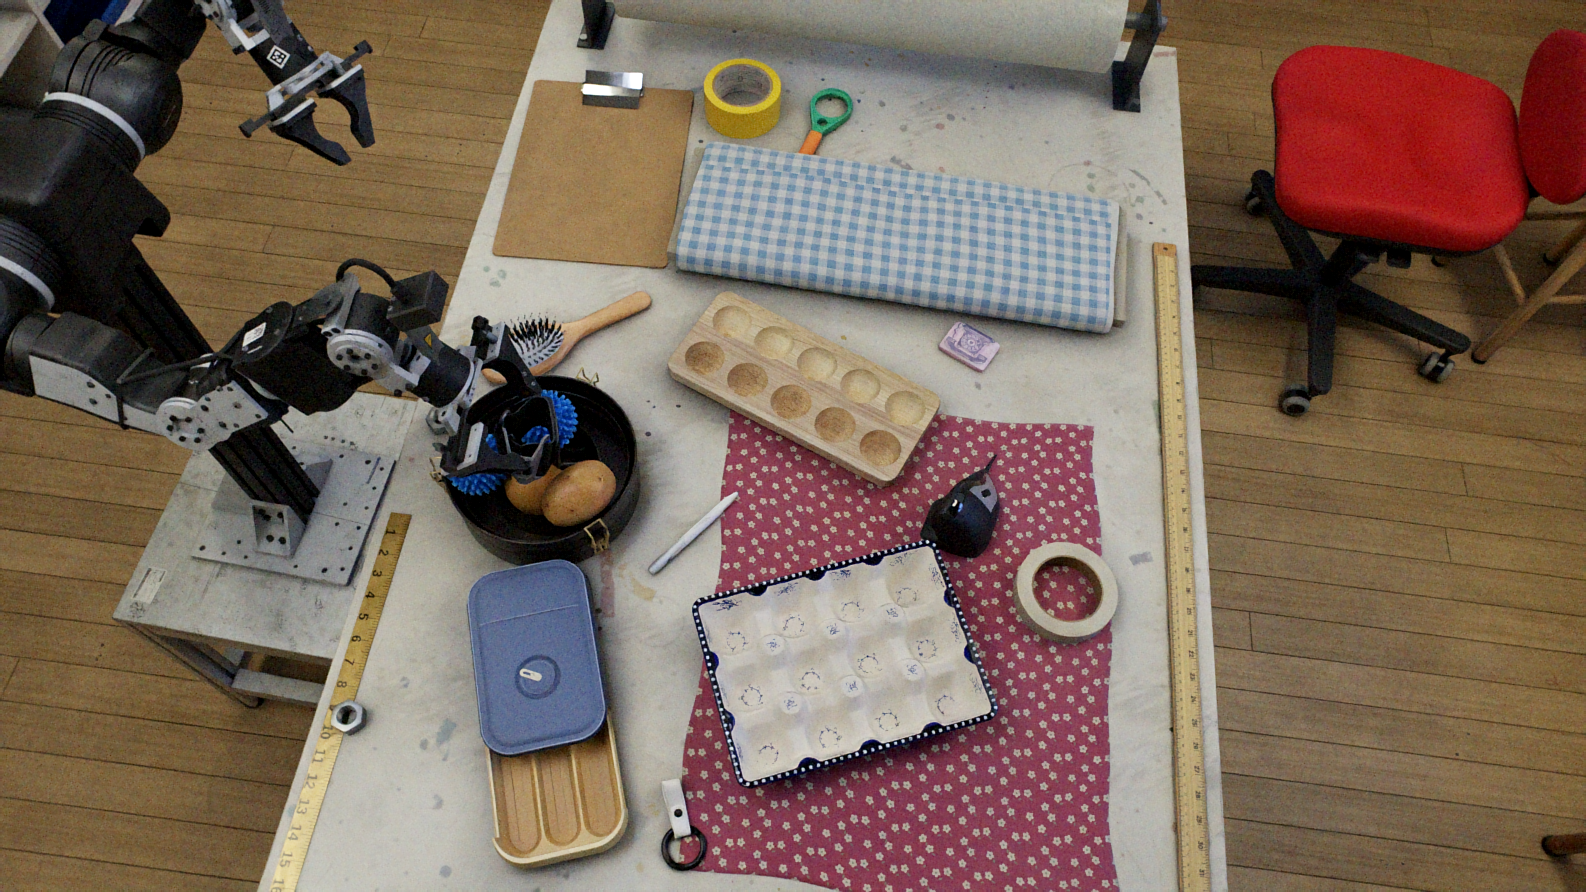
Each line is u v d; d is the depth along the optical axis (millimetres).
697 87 1579
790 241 1393
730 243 1388
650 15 1524
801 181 1440
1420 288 2608
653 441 1305
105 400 1028
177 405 1013
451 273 2519
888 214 1420
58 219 1035
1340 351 2512
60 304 1116
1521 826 2026
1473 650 2184
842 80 1597
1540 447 2412
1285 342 2518
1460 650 2183
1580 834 1943
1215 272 2467
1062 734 1159
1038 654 1200
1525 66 2980
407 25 2891
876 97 1583
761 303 1405
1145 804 1129
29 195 1010
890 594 1205
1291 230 2543
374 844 1082
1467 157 2139
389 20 2898
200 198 2594
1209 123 2834
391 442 1773
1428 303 2587
